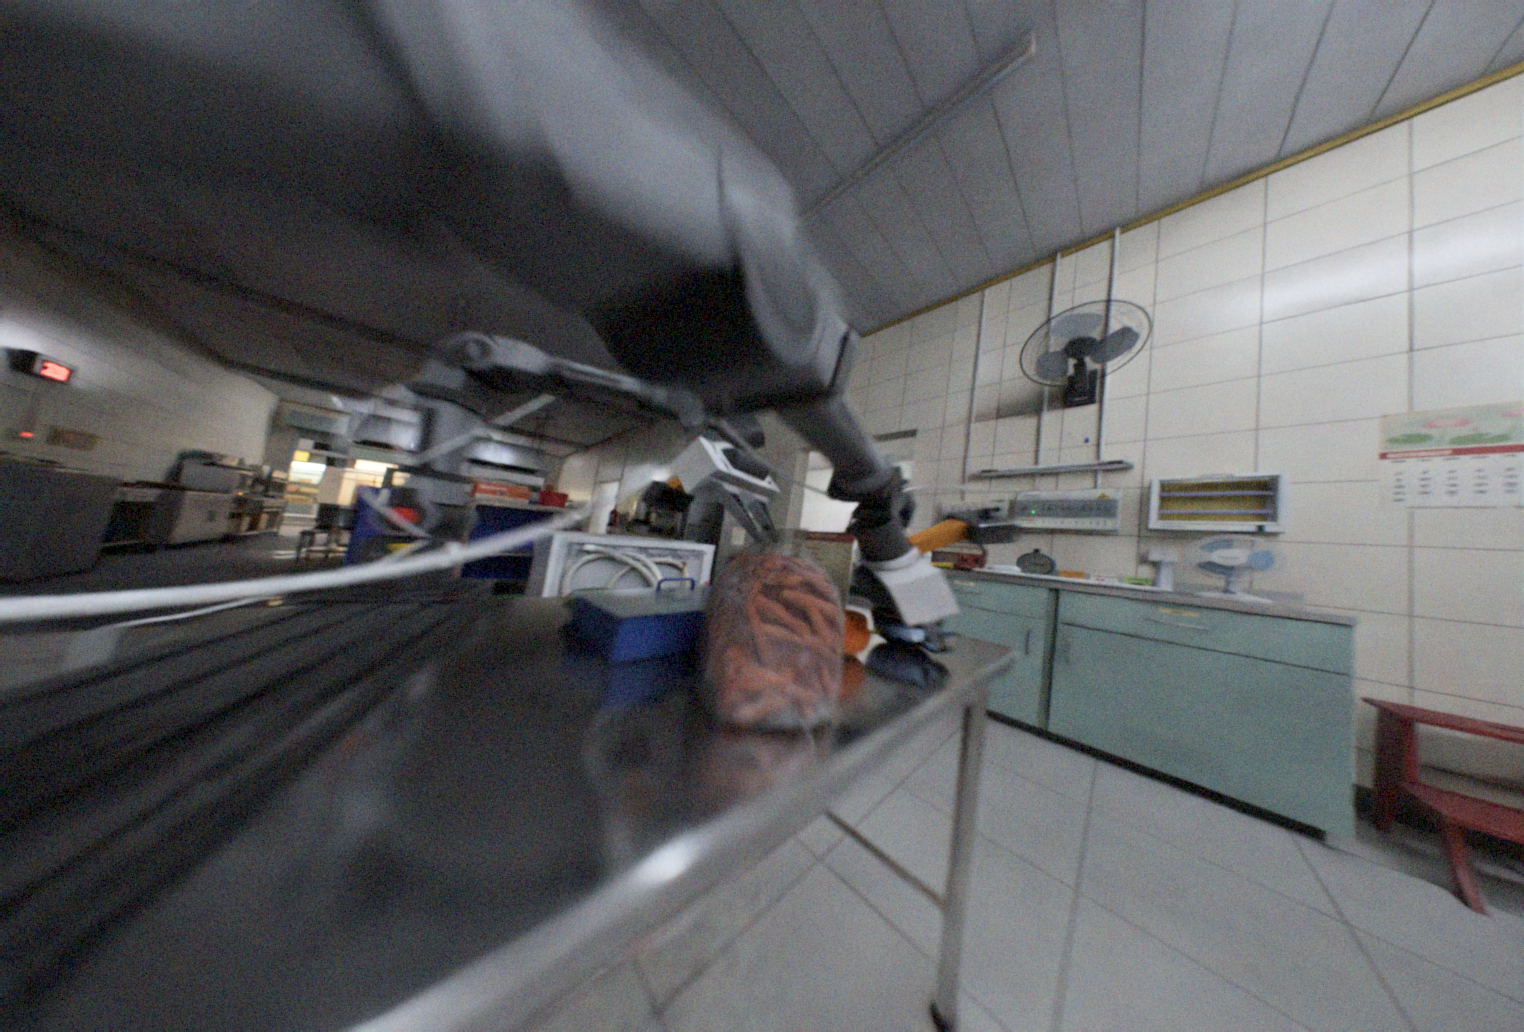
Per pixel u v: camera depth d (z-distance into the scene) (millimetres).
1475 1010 606
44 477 2217
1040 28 1174
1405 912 783
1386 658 1151
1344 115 1321
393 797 166
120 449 3572
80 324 2942
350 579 79
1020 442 1994
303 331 3792
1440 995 624
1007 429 2052
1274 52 1180
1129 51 1208
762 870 744
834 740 250
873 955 607
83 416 3141
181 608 2023
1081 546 1732
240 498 5024
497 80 66
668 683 318
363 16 52
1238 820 1036
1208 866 860
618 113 78
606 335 153
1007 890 749
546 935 117
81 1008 91
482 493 2290
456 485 466
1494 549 1064
